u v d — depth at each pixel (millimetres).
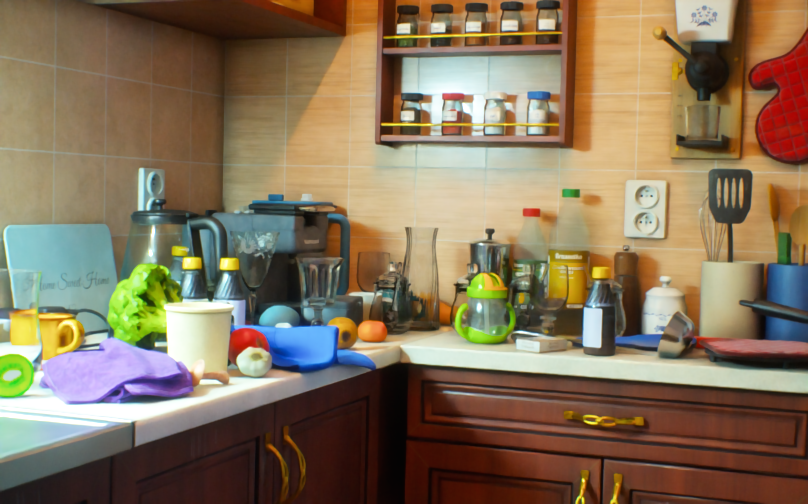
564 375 2034
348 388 1969
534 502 2058
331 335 1811
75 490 1288
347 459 1992
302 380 1740
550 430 2041
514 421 2070
